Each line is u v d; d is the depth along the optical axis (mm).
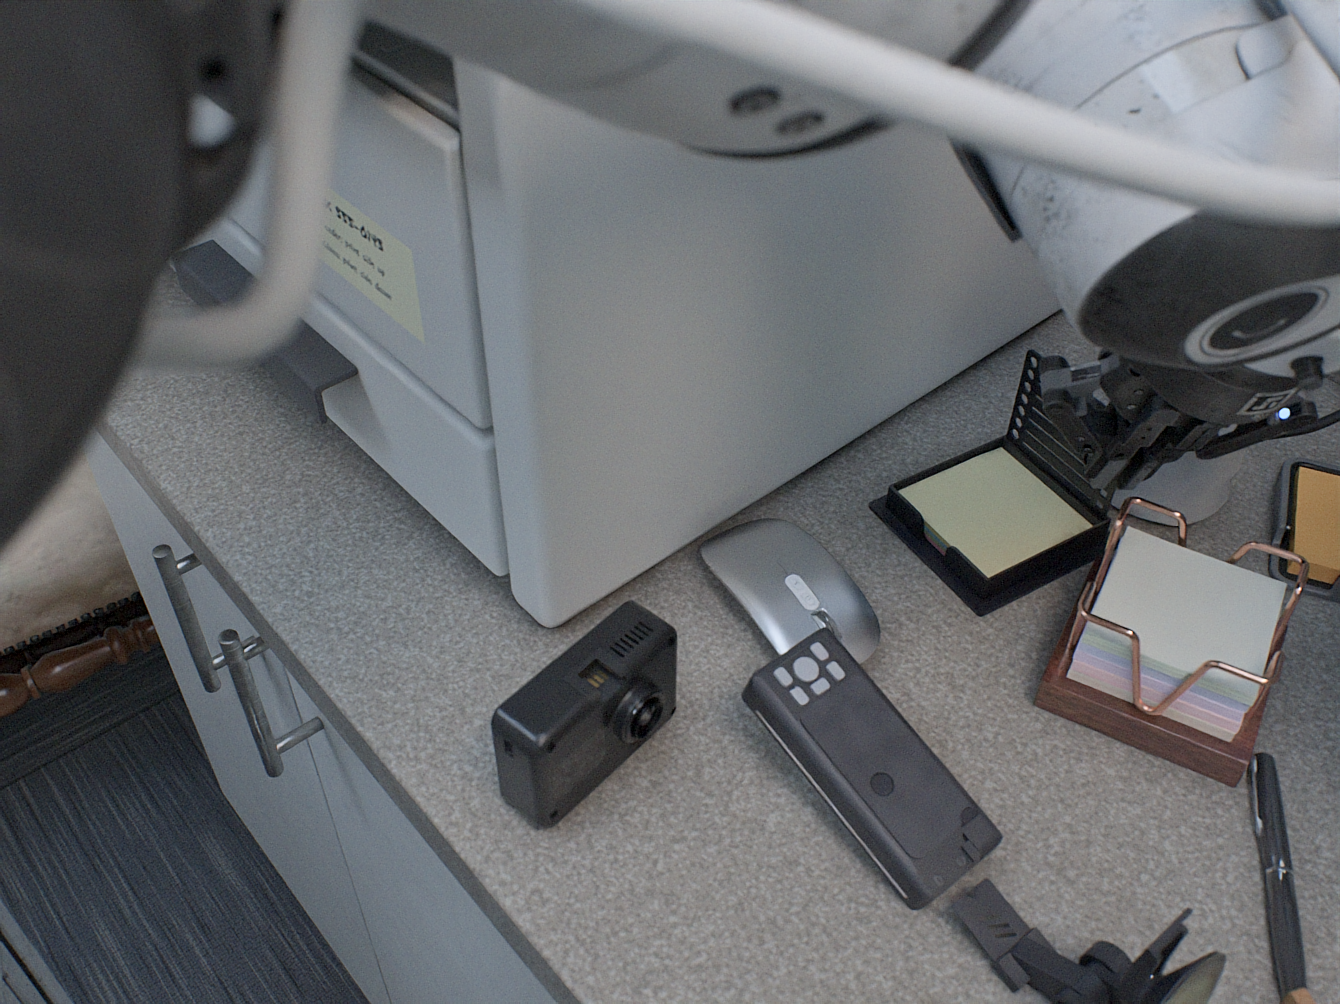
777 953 529
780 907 544
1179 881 553
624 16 129
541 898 546
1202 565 615
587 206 497
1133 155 166
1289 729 611
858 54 143
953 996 516
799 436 698
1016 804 581
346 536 699
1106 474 645
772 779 590
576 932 535
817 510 716
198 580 976
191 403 779
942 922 539
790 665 570
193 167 130
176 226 134
